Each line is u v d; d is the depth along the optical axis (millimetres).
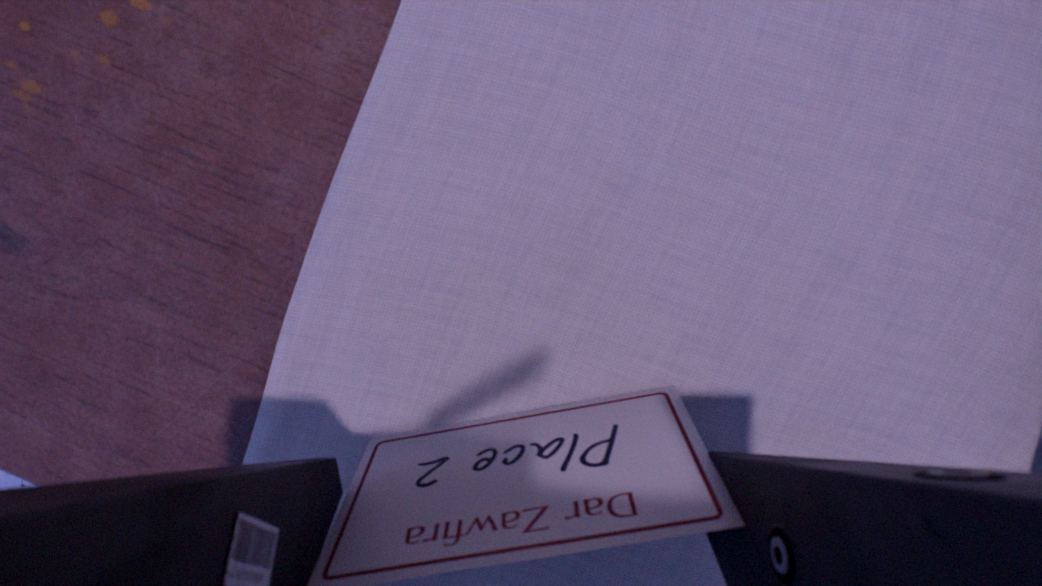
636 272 148
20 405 164
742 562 104
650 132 144
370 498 132
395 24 144
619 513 111
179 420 161
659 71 142
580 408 149
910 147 141
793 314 147
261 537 91
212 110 150
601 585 159
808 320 147
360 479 140
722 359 150
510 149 146
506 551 108
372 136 148
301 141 150
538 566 159
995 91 138
